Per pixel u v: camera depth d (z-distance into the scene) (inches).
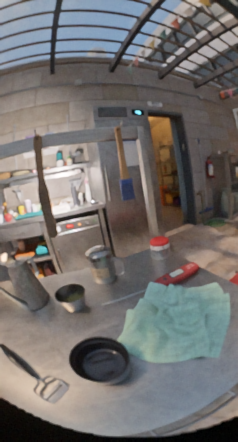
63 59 66.44
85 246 56.97
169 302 10.79
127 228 63.47
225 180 127.30
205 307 9.08
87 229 57.10
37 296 10.59
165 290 12.18
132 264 18.20
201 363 4.56
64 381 3.37
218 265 60.37
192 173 110.24
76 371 3.91
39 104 65.58
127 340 7.07
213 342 5.87
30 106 63.45
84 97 75.86
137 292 12.40
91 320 9.58
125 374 4.22
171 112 100.35
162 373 4.47
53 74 65.85
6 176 53.54
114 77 81.85
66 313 10.19
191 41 190.38
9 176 56.27
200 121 112.99
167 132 185.53
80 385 3.35
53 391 2.17
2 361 2.71
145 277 15.20
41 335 7.08
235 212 118.87
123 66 83.45
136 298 12.11
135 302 11.59
